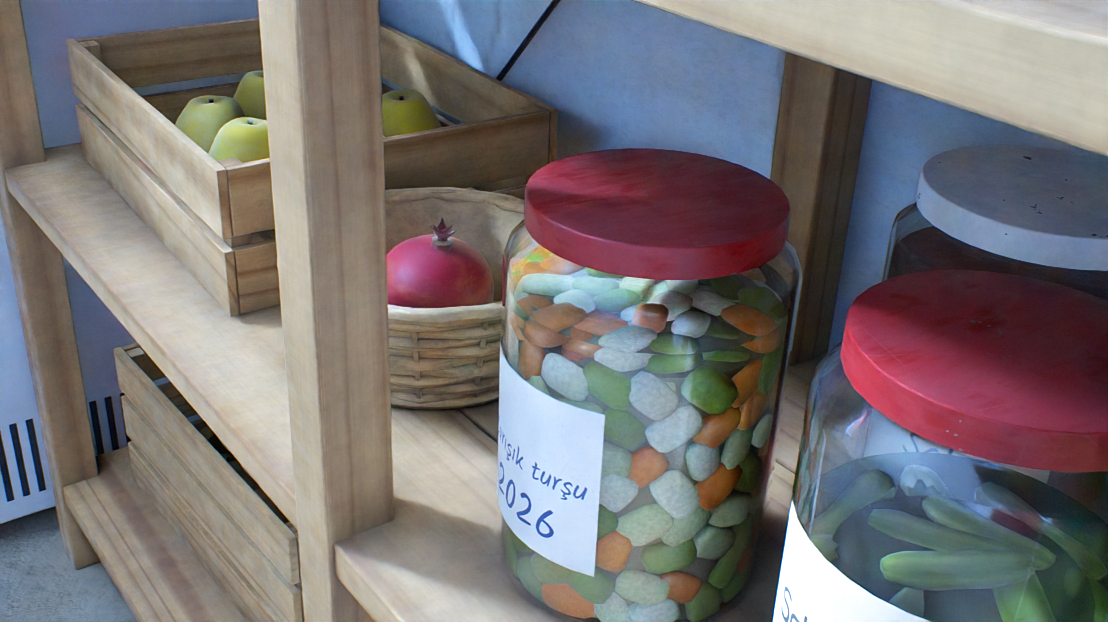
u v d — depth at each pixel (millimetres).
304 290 622
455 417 811
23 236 1216
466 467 760
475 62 1235
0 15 1122
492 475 754
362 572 668
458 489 739
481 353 789
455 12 1242
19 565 1416
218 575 1208
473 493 736
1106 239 561
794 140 828
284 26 561
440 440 786
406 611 641
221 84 1264
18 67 1149
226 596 1204
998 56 267
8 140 1170
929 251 662
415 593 654
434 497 731
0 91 1148
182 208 969
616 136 1077
